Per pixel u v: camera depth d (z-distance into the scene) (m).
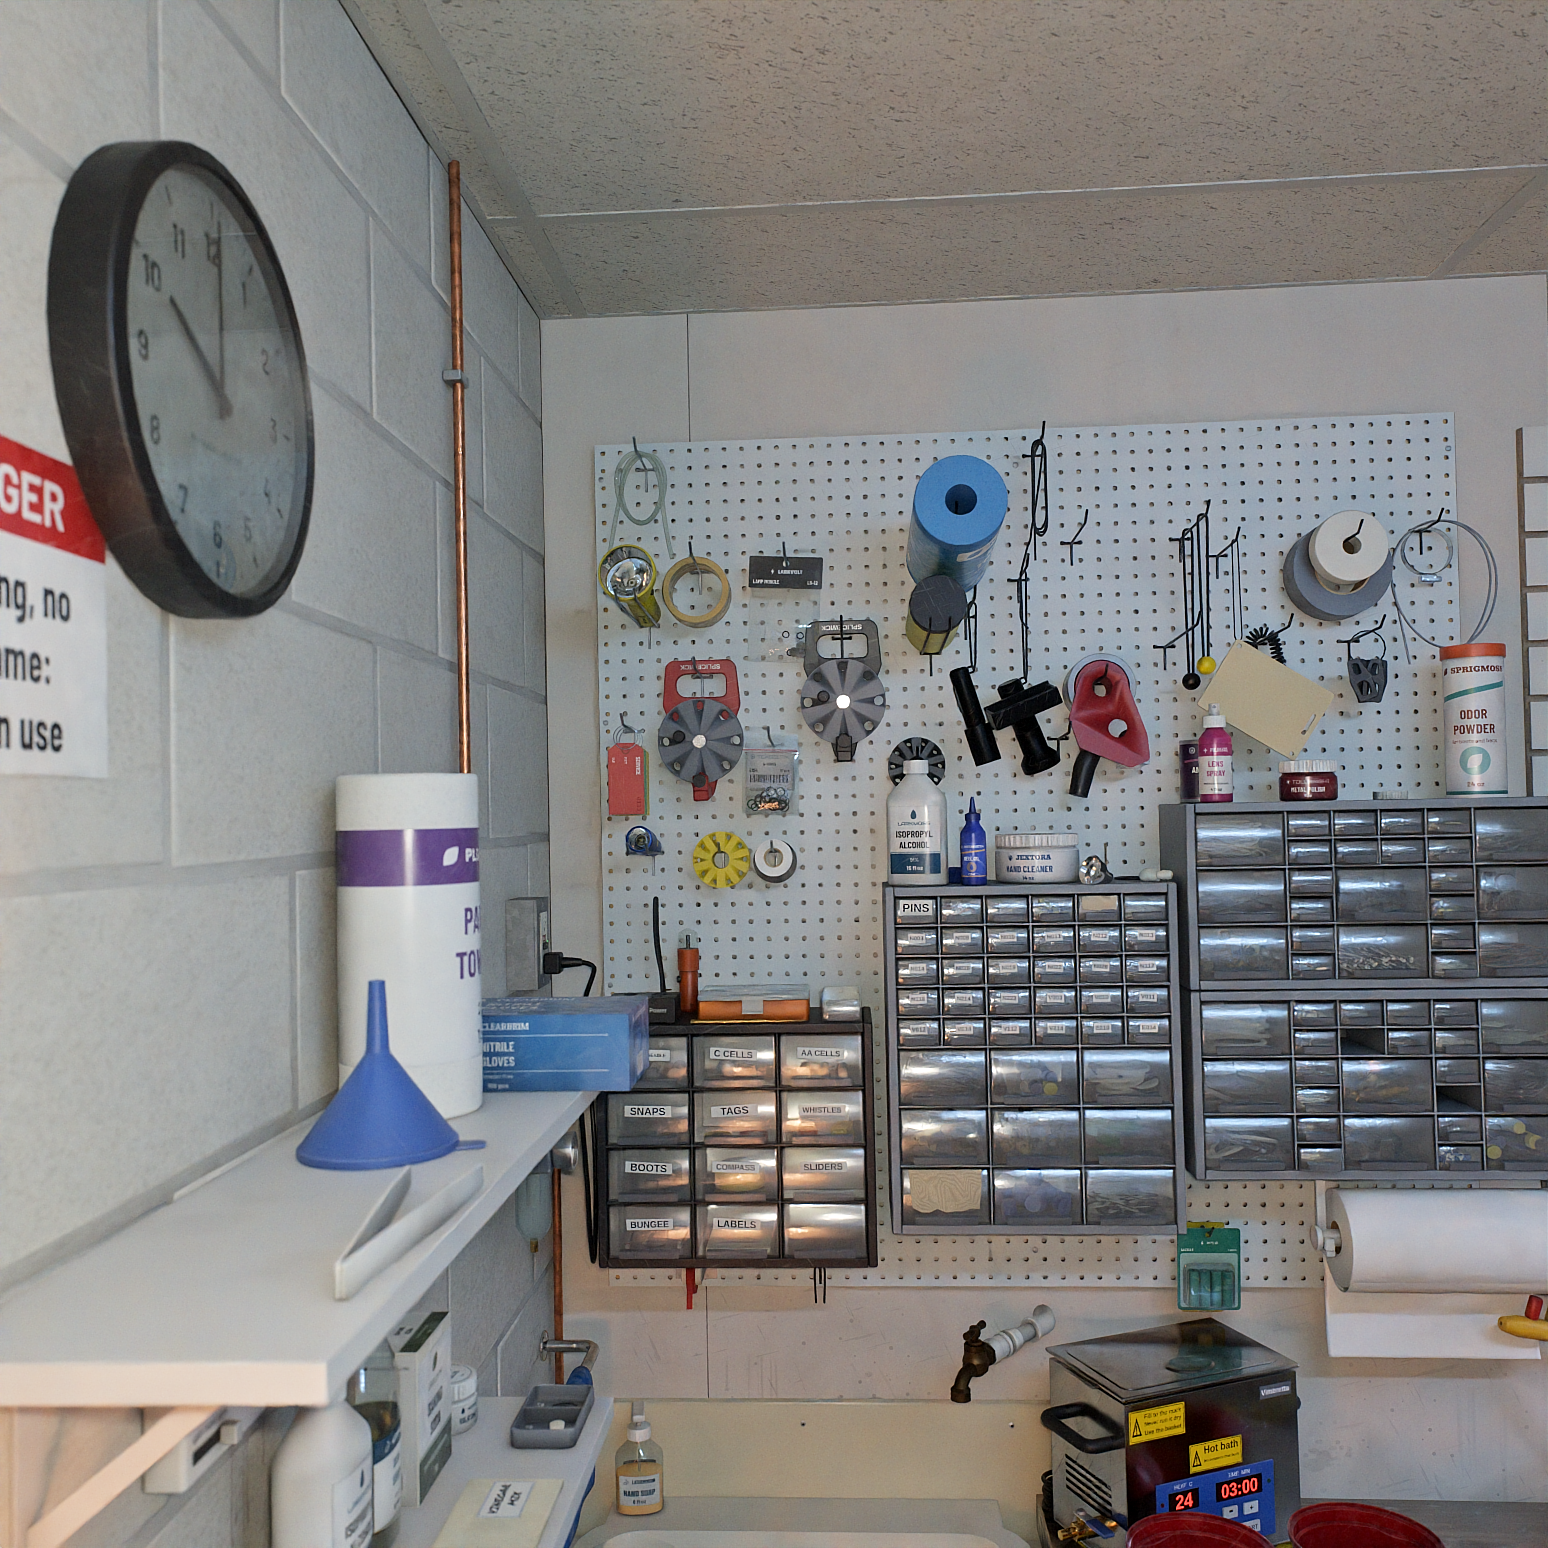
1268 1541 1.648
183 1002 0.930
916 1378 2.017
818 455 2.033
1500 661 1.847
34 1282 0.757
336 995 1.205
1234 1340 1.893
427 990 1.126
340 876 1.145
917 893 1.852
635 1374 2.041
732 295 2.005
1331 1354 1.903
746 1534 1.912
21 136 0.773
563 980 2.060
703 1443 2.018
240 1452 1.005
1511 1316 1.854
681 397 2.067
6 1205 0.734
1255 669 1.899
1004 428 2.037
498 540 1.805
